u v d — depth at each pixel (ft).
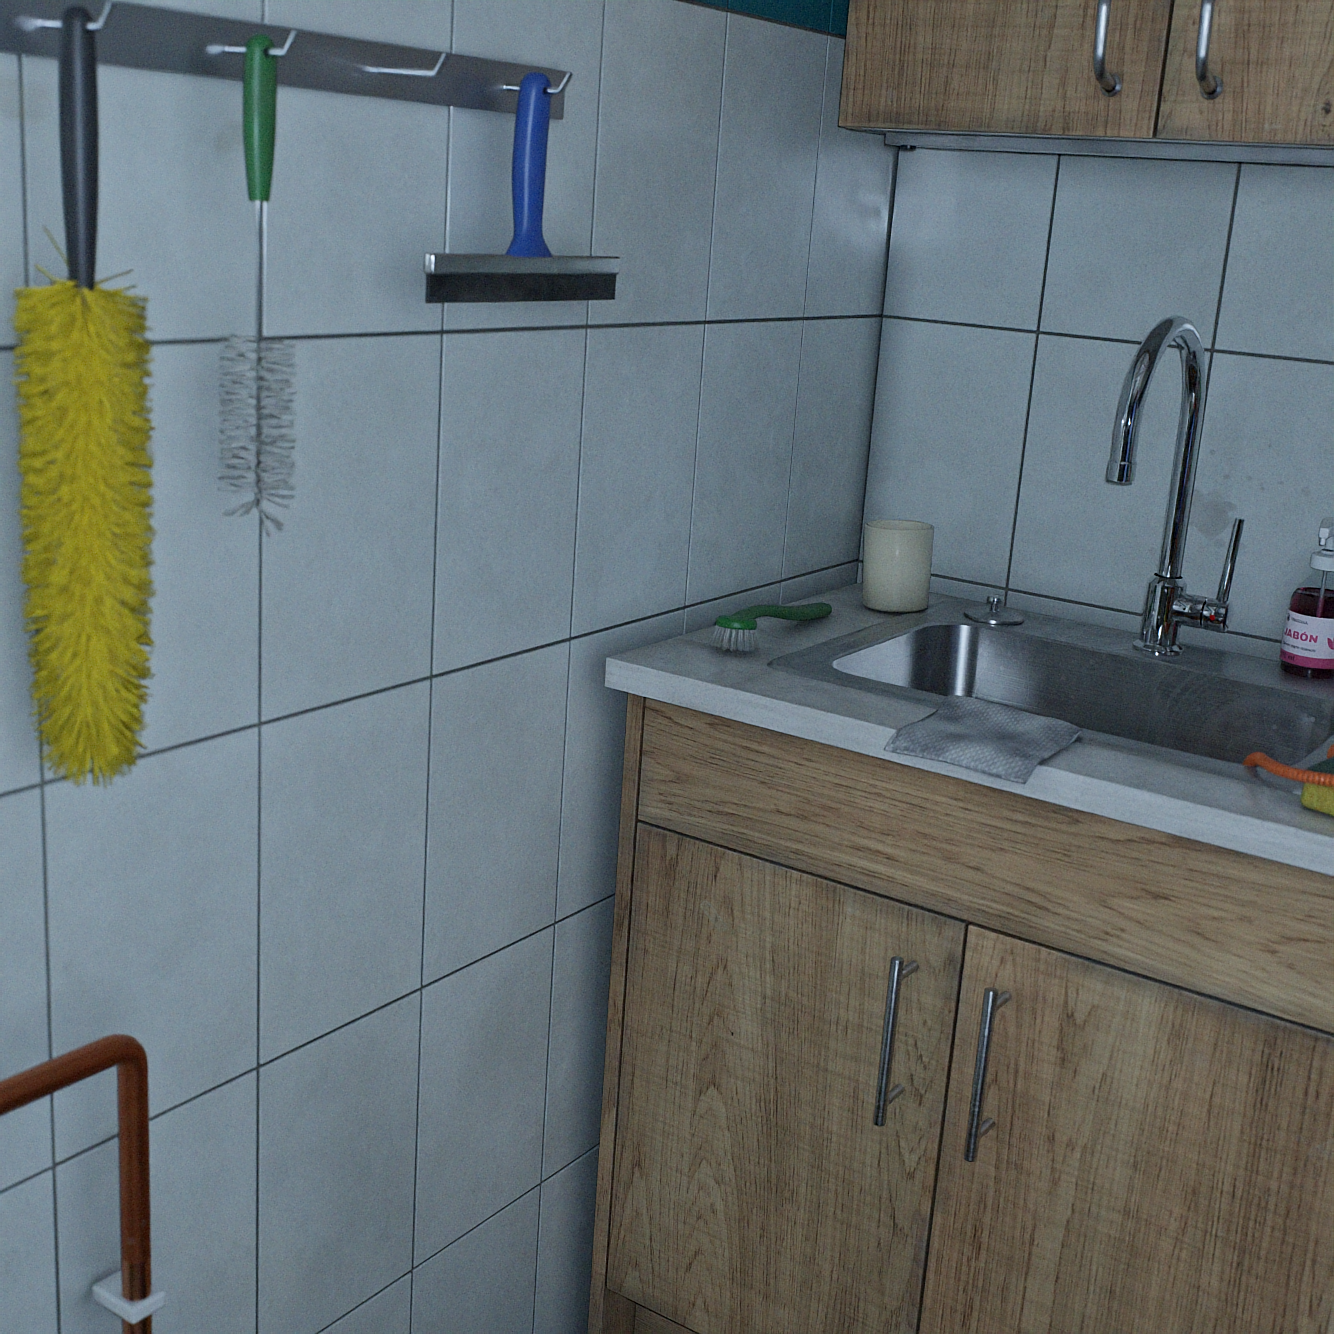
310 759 4.631
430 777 5.066
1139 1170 4.962
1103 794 4.675
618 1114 6.077
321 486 4.458
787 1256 5.758
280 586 4.410
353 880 4.875
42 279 3.658
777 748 5.412
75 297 3.563
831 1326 5.705
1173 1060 4.840
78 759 3.798
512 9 4.684
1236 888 4.646
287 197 4.166
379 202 4.421
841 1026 5.464
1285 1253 4.754
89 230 3.543
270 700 4.463
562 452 5.269
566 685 5.534
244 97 3.855
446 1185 5.552
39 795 3.923
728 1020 5.719
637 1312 6.491
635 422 5.554
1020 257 6.408
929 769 4.967
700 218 5.620
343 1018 4.962
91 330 3.508
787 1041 5.596
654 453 5.679
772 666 5.576
